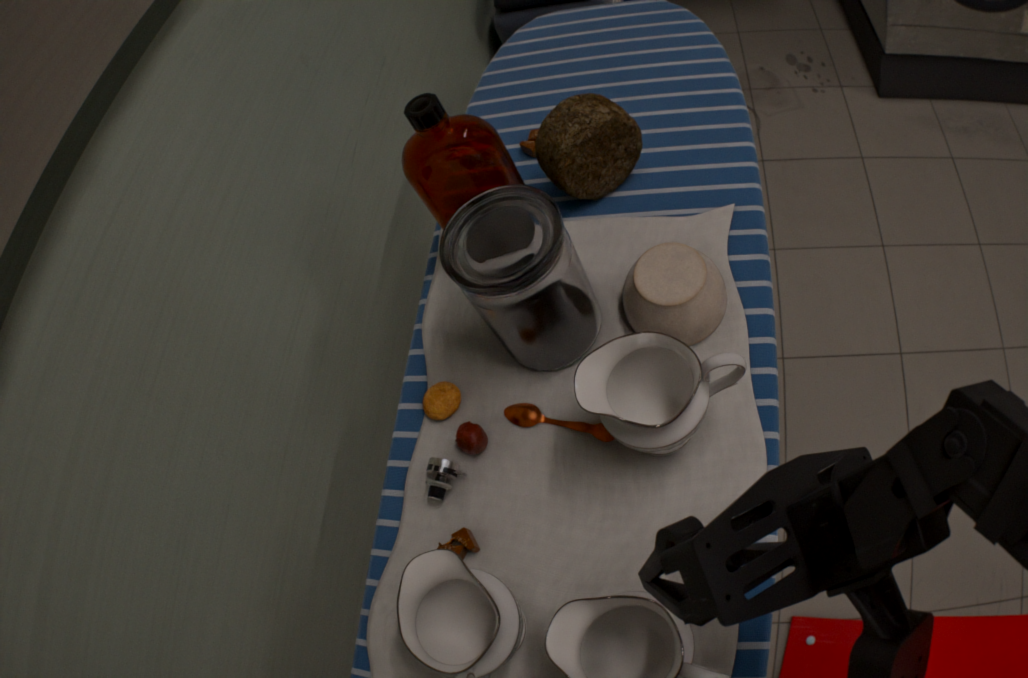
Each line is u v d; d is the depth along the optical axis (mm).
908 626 229
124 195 486
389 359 901
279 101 682
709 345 588
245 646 589
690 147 699
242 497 615
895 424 1265
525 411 614
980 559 1046
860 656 232
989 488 178
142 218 507
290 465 691
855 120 1647
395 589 583
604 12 860
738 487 521
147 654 468
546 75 832
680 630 417
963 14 1247
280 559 660
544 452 598
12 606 351
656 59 781
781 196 1627
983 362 1228
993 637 378
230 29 598
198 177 571
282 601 654
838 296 1449
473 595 532
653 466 557
